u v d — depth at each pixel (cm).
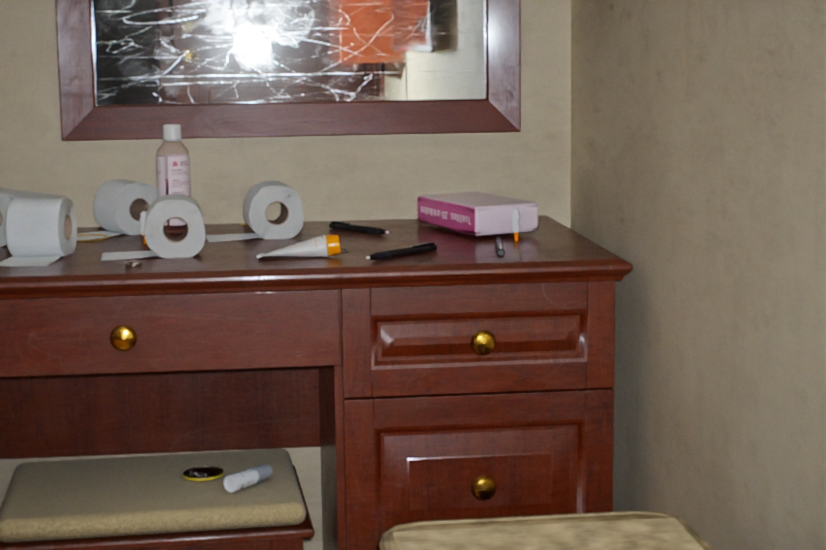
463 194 225.1
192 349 185.9
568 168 239.2
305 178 234.5
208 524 186.2
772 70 145.4
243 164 233.0
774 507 148.4
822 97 132.9
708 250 167.9
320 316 187.1
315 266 186.8
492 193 238.4
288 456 210.8
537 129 237.6
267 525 187.9
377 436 190.8
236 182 233.3
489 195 223.2
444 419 191.2
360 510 191.8
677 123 178.6
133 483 197.3
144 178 231.5
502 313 190.0
